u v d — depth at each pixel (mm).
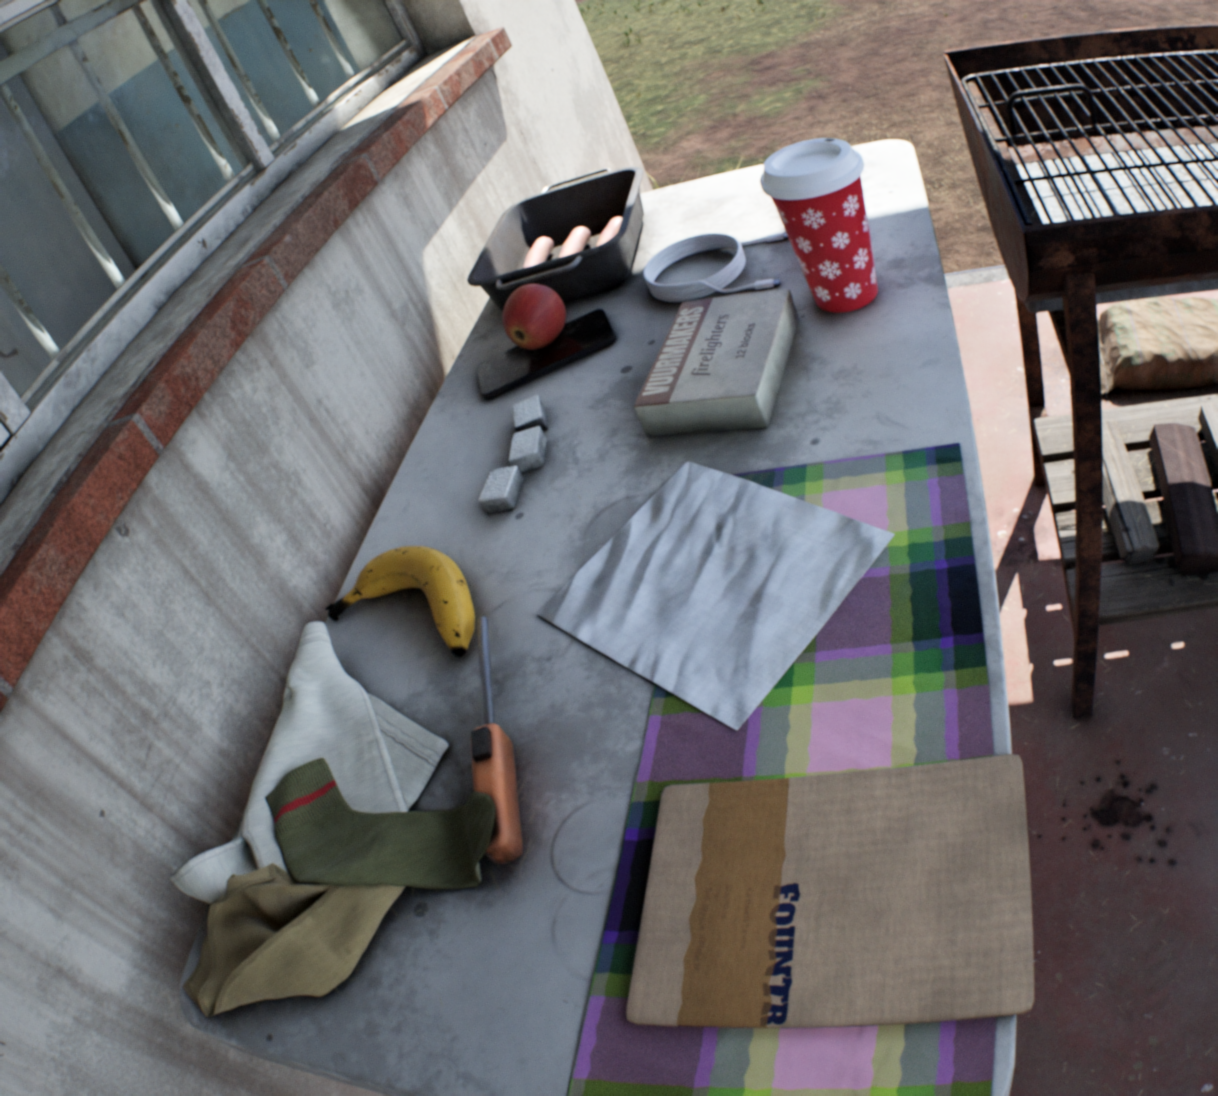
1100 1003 912
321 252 912
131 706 623
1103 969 942
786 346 796
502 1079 429
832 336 800
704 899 467
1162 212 655
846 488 657
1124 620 1085
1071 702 1231
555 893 508
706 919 458
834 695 537
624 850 512
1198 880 962
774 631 588
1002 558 1474
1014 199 801
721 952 441
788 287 887
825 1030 394
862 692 531
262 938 521
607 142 1803
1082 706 1191
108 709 601
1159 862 1007
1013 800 439
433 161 1146
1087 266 726
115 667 615
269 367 824
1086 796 1123
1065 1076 864
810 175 718
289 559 825
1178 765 1088
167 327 734
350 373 945
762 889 460
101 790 580
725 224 1039
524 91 1444
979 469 623
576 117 1656
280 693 787
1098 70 1031
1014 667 1320
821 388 752
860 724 516
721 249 995
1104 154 1023
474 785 551
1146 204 910
